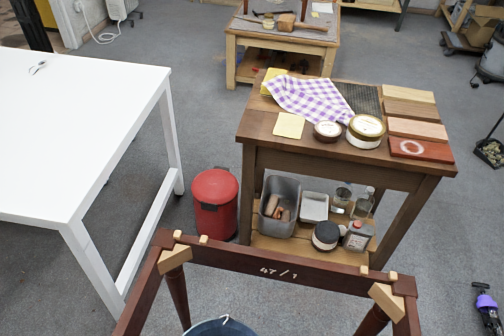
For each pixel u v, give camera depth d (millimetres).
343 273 754
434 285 1493
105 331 1294
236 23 2260
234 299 1407
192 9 3578
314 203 1544
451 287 1490
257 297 1418
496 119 2418
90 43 2935
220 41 3076
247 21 2292
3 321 1301
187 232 1627
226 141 2108
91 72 1249
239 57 2880
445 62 3002
